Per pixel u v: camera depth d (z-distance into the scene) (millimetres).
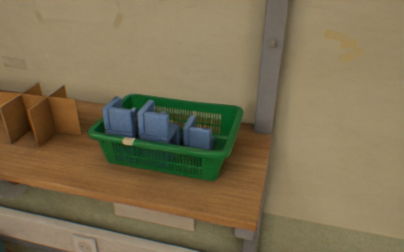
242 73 749
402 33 631
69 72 869
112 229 1125
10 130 690
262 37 701
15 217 1154
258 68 734
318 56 690
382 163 764
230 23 704
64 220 1169
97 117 801
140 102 742
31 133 735
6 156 660
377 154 757
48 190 1115
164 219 1024
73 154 669
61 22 806
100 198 578
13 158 655
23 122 726
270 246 975
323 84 714
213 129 758
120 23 768
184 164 592
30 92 739
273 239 959
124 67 820
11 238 1249
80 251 1133
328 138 769
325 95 724
